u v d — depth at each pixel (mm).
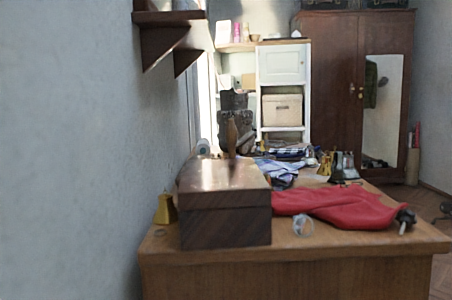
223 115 1088
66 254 312
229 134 675
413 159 3525
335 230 506
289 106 2527
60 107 310
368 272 489
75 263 329
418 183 3654
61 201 306
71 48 336
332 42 3274
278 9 3771
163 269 483
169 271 484
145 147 630
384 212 547
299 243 469
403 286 494
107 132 432
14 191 239
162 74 825
